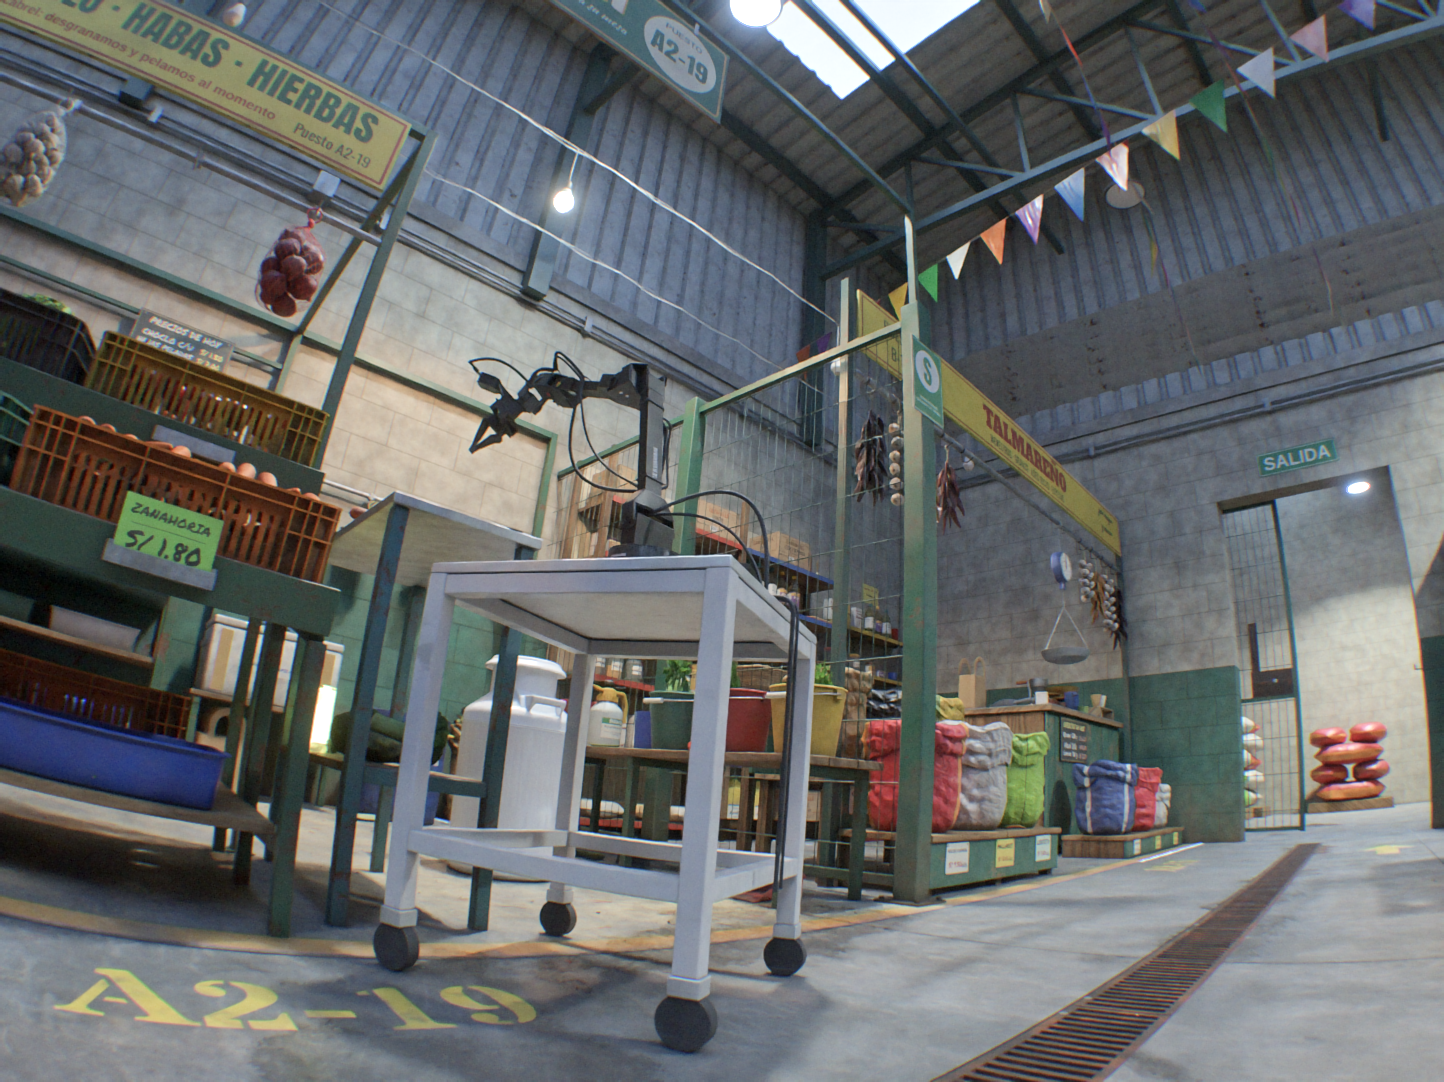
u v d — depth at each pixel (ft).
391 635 11.427
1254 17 15.328
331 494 11.080
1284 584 14.916
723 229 19.879
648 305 17.331
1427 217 13.174
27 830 3.280
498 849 2.910
